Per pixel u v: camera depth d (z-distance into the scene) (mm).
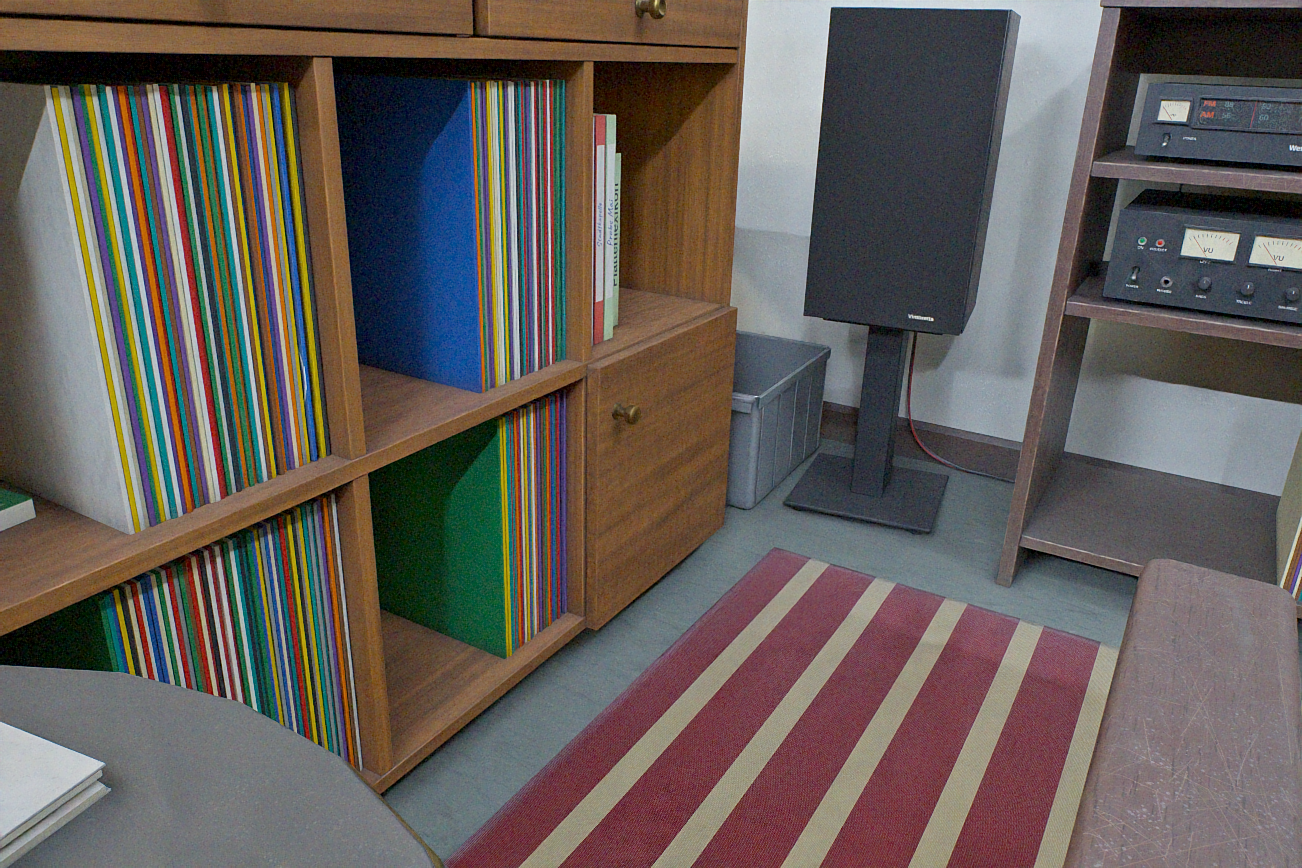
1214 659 376
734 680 1265
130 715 378
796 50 1887
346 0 744
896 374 1685
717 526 1558
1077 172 1295
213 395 755
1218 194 1604
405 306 1055
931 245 1513
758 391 2070
